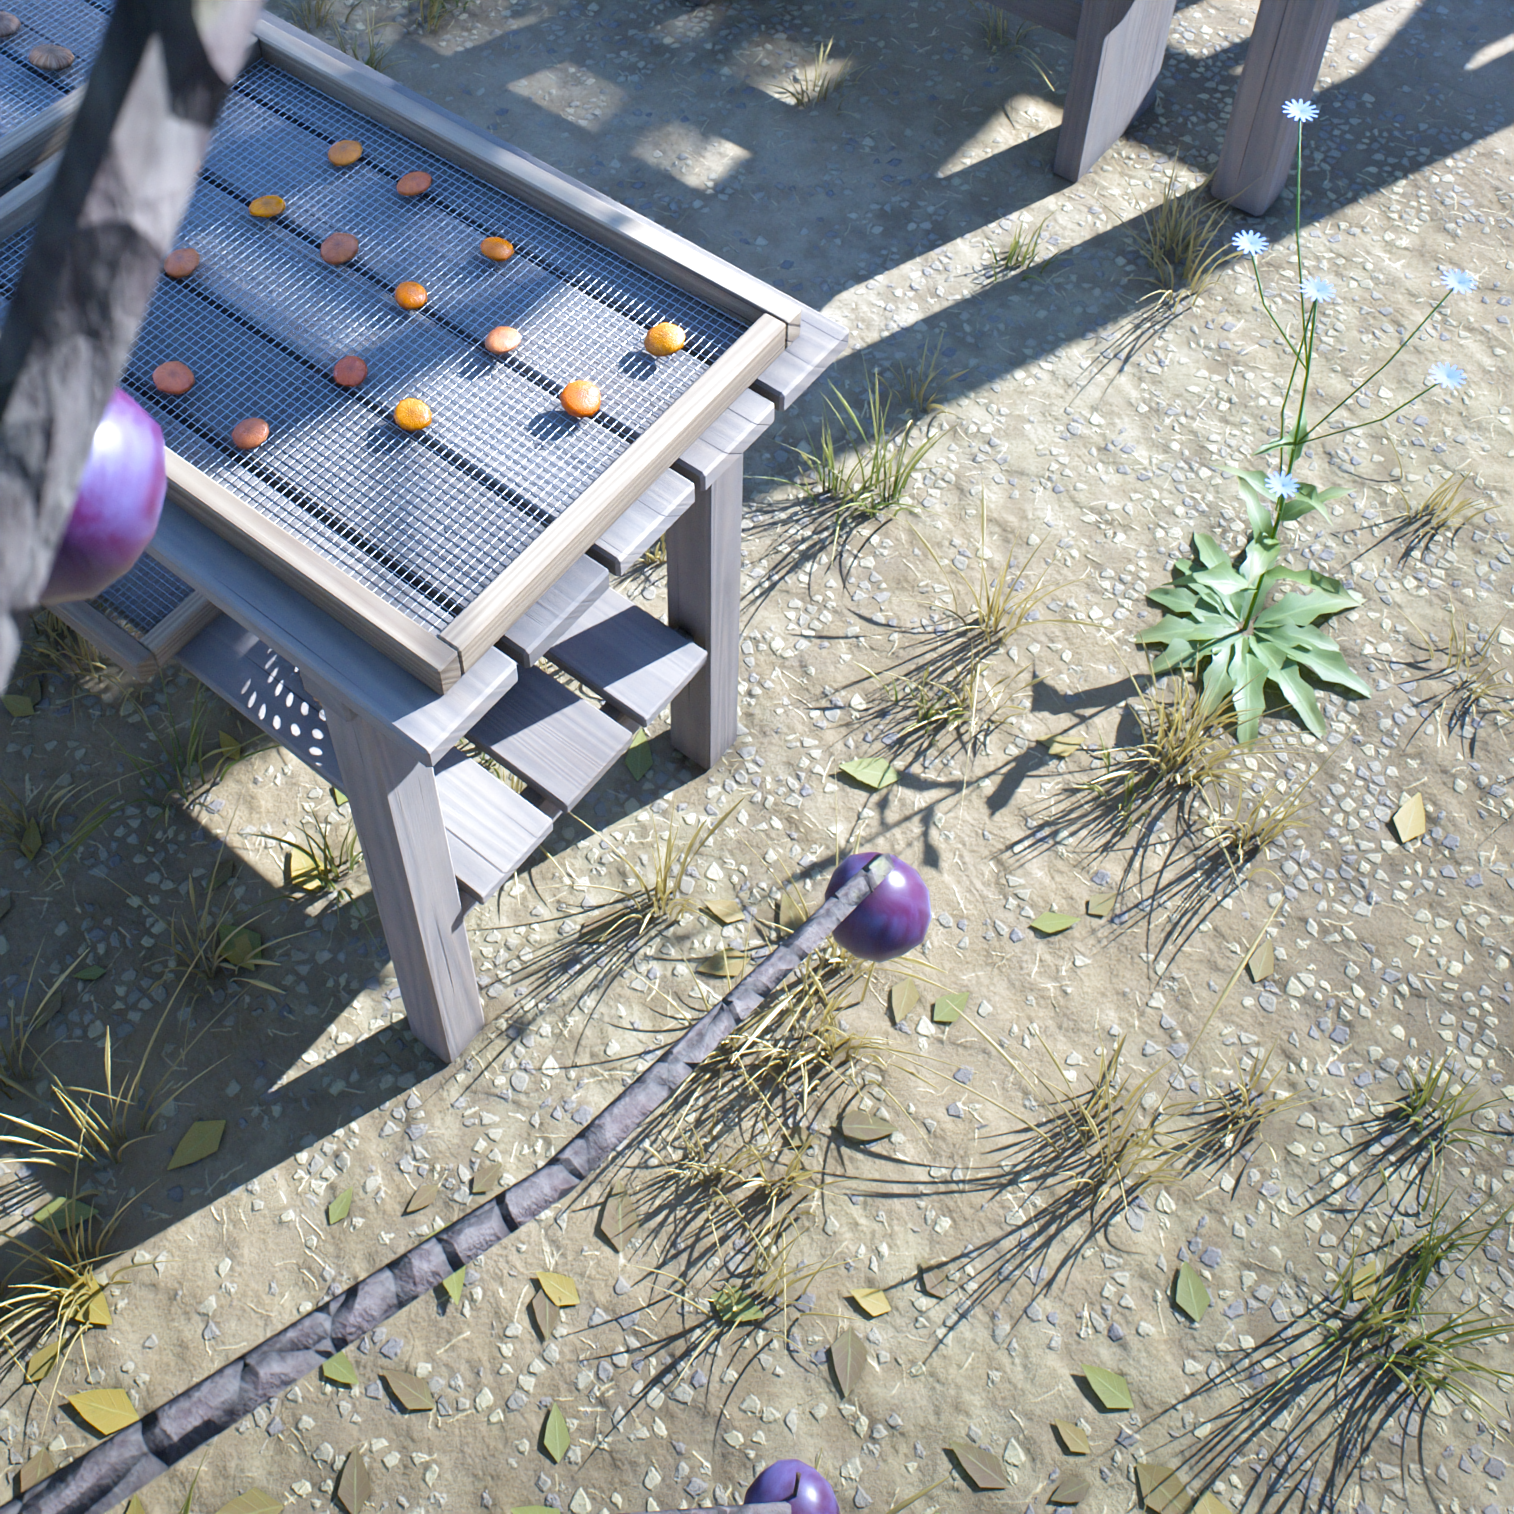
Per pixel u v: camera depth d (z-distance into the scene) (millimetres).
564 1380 1721
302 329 1609
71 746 2189
